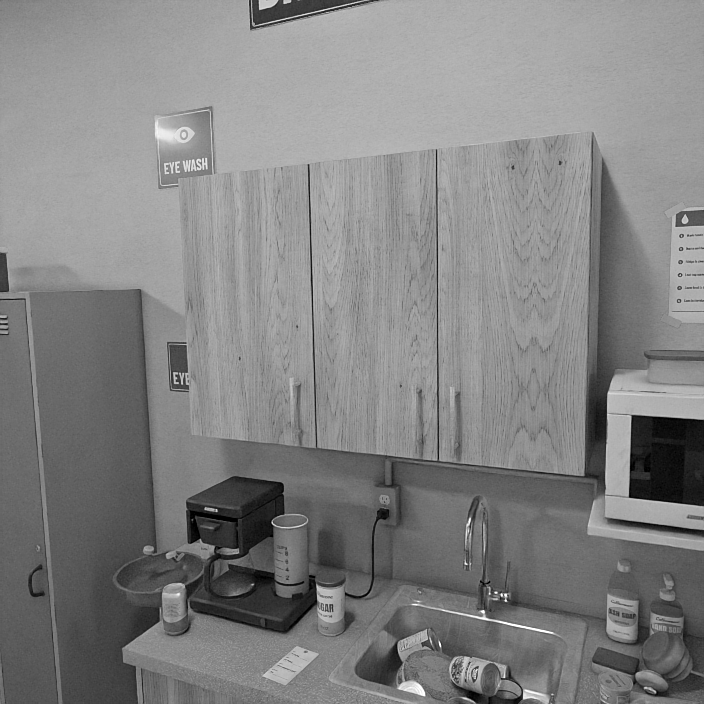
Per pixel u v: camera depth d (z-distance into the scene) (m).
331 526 2.043
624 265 1.585
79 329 2.026
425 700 1.384
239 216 1.678
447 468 1.849
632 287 1.583
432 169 1.440
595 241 1.450
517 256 1.382
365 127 1.836
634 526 1.260
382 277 1.523
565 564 1.734
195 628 1.700
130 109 2.198
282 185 1.611
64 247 2.411
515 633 1.679
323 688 1.437
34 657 2.042
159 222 2.201
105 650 2.166
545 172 1.337
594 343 1.520
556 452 1.394
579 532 1.708
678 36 1.479
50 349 1.928
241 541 1.687
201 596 1.784
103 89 2.240
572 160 1.312
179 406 2.258
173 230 2.179
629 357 1.604
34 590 2.003
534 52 1.617
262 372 1.703
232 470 2.189
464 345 1.456
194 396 1.813
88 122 2.287
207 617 1.755
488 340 1.430
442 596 1.838
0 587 2.076
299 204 1.597
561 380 1.372
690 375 1.294
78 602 2.054
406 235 1.485
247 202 1.662
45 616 1.995
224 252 1.711
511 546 1.793
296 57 1.905
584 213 1.314
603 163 1.578
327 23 1.850
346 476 1.997
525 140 1.347
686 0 1.464
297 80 1.912
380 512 1.872
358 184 1.522
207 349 1.774
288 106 1.935
